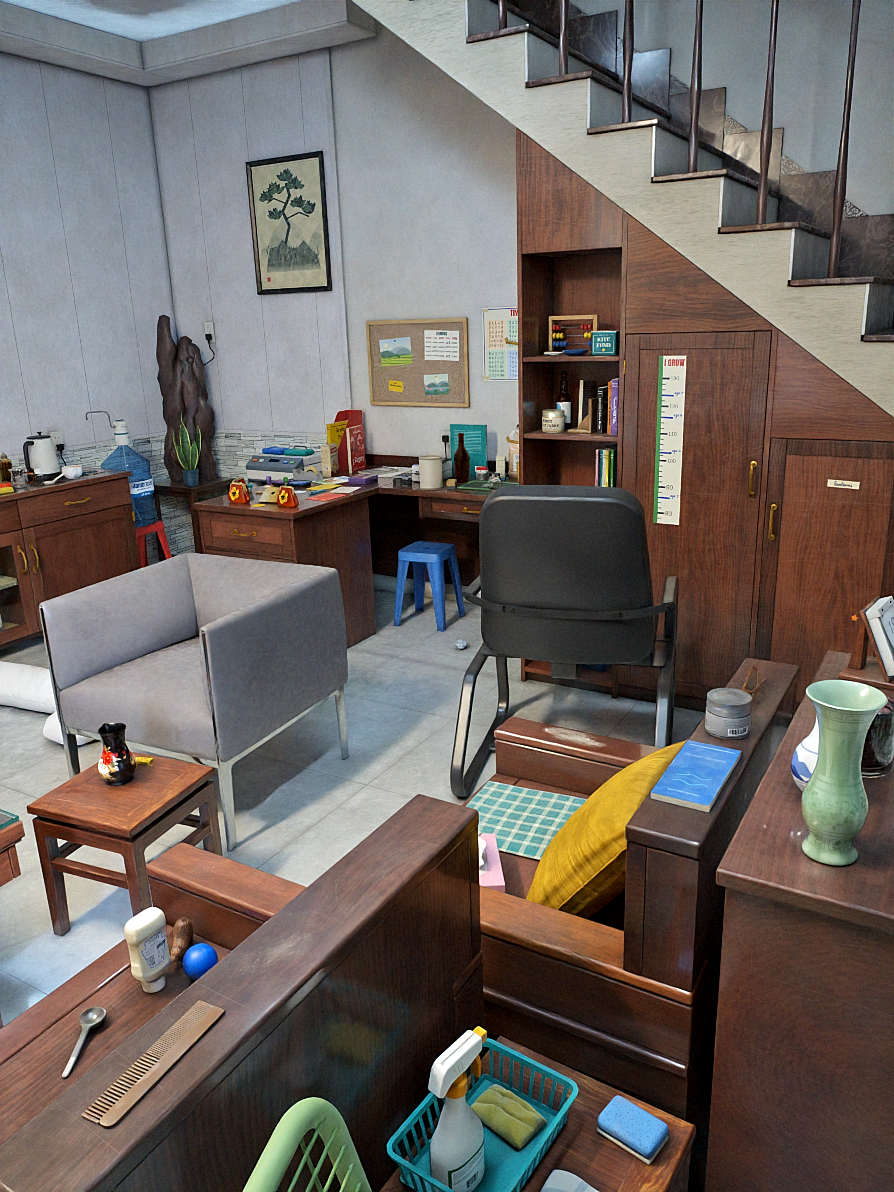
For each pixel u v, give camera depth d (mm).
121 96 5079
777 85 3625
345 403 5119
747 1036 1305
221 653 2597
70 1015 1580
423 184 4523
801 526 3180
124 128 5121
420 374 4817
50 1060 1484
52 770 3298
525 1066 1438
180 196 5319
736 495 3266
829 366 2992
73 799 2304
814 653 3278
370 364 4955
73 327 4997
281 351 5250
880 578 3094
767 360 3085
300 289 5043
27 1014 1585
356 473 4859
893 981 1170
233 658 2645
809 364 3021
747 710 1642
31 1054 1497
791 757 1539
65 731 2958
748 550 3294
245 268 5219
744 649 3403
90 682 2899
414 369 4827
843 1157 1279
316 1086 1145
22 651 4538
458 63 3351
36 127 4667
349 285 4904
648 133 3081
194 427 5480
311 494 4310
